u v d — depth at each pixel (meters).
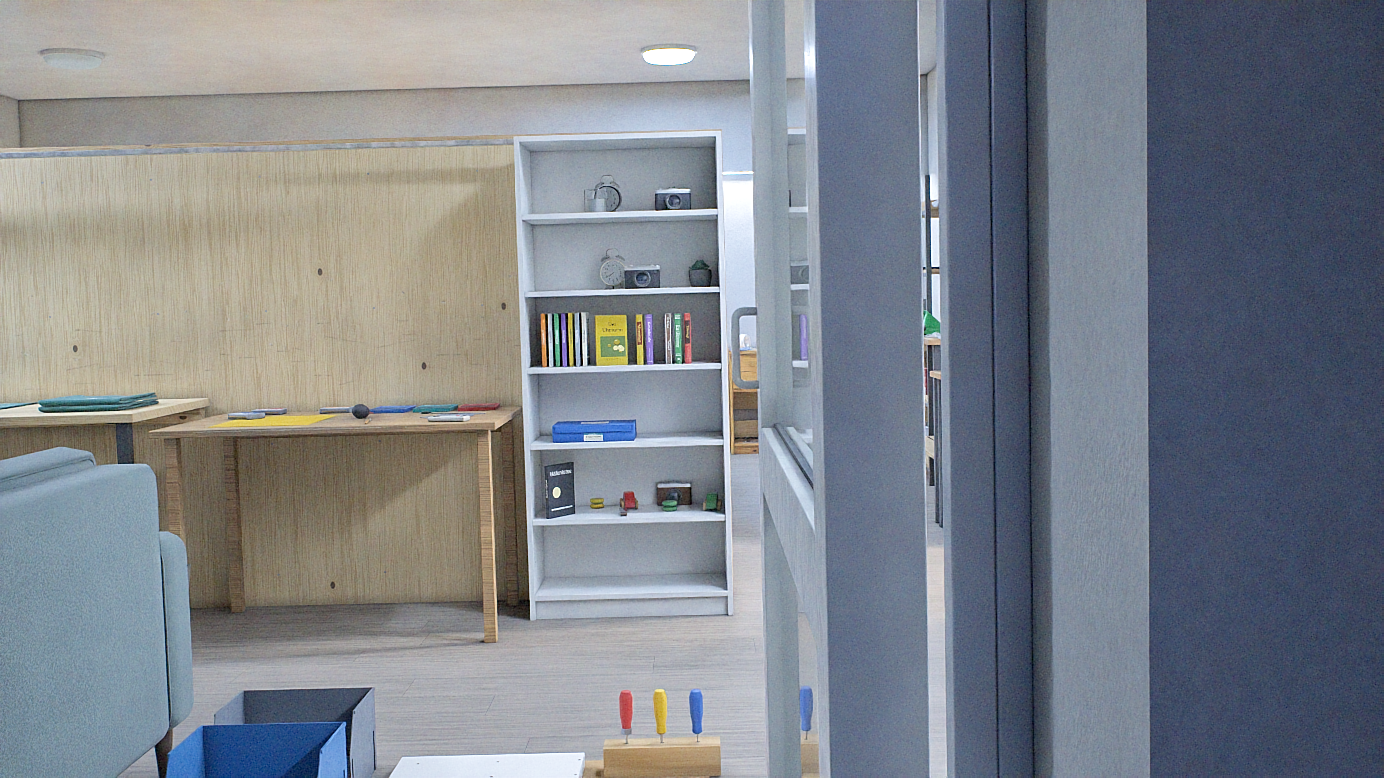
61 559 2.583
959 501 0.772
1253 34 0.557
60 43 7.991
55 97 9.946
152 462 5.055
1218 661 0.575
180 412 4.987
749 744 3.361
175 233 4.999
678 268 4.971
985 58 0.756
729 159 10.015
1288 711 0.576
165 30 7.705
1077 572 0.682
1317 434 0.568
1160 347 0.566
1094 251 0.638
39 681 2.503
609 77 9.720
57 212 4.996
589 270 4.973
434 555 5.074
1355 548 0.571
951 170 0.760
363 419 4.588
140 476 2.987
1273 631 0.574
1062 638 0.714
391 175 4.981
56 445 5.053
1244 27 0.557
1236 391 0.567
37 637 2.500
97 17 7.323
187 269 5.007
